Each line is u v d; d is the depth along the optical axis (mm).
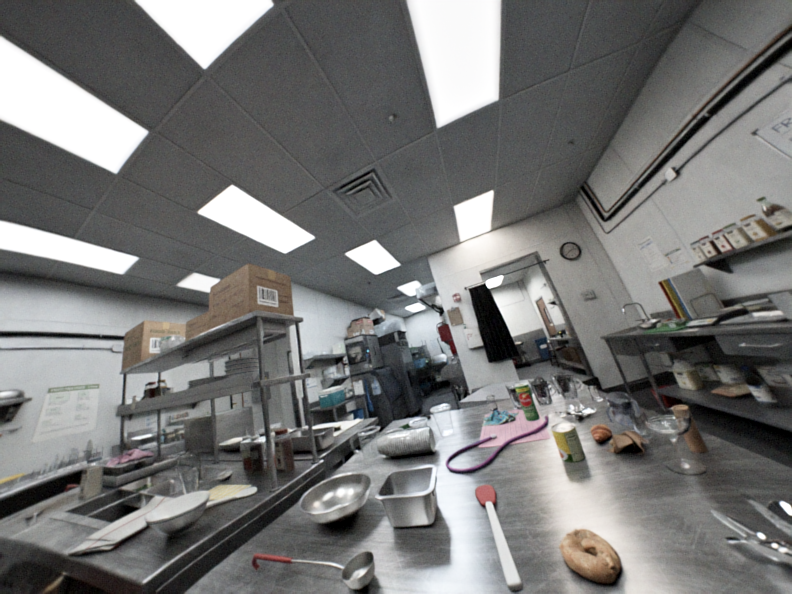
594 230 3318
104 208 1633
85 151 1216
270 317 1105
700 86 1351
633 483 443
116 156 1316
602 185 2794
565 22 1230
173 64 1013
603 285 3137
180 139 1388
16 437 1689
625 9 1195
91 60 897
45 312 2039
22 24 793
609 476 496
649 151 1945
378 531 539
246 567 461
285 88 1314
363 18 1077
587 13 1188
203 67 1071
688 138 1554
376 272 4506
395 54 1283
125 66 951
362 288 5201
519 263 6338
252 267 1170
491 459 766
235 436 1778
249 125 1462
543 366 6569
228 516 652
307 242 2984
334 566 406
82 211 1581
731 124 1277
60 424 1901
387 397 4245
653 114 1752
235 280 1172
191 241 2361
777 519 271
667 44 1420
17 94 934
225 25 942
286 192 2125
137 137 1265
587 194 3124
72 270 2138
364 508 660
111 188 1501
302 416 3230
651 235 2294
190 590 410
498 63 1433
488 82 1555
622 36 1340
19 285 1930
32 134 1063
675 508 348
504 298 8518
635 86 1735
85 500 928
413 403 4804
